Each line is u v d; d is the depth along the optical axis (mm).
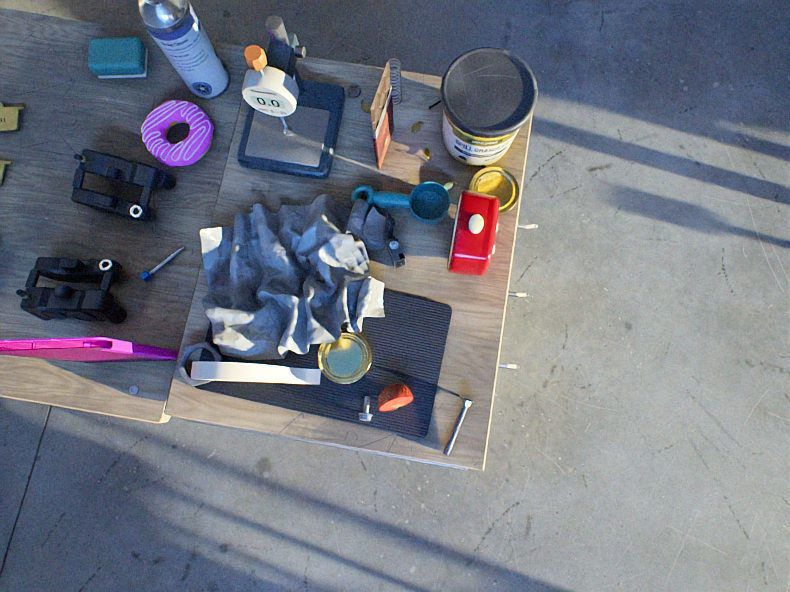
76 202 727
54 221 758
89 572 1412
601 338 1525
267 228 653
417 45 1707
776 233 1583
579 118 1656
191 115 750
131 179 720
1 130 777
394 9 1732
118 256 748
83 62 806
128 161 723
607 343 1522
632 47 1703
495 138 621
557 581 1403
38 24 818
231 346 628
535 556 1415
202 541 1425
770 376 1503
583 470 1456
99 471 1460
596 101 1667
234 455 1467
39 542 1426
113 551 1421
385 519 1434
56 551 1422
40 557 1419
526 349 1520
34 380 716
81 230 755
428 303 668
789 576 1404
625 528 1427
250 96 598
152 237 753
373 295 643
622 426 1478
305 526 1431
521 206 1602
